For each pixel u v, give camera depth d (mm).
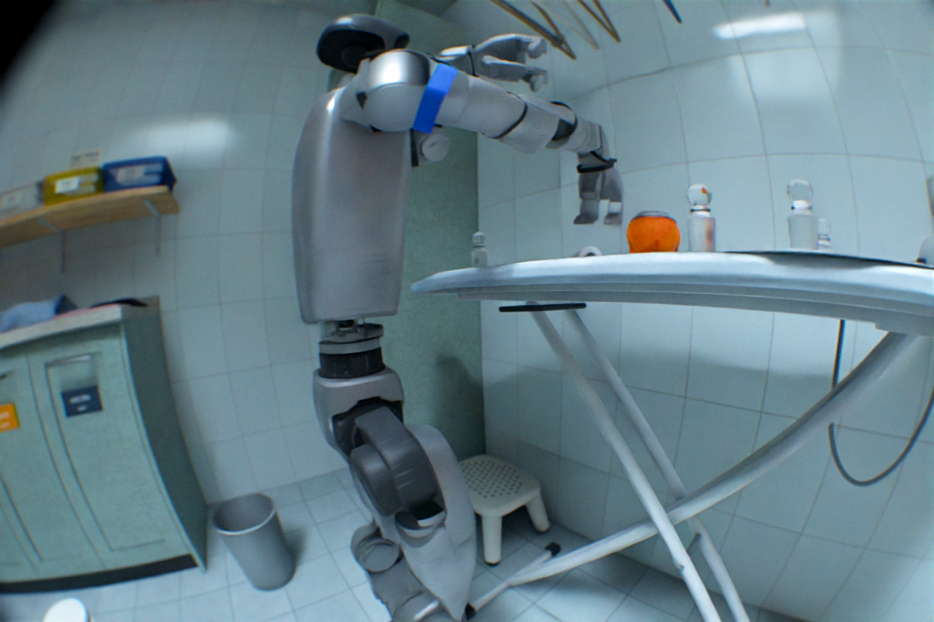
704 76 537
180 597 533
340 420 363
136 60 420
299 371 1344
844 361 460
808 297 187
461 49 384
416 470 330
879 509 377
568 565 646
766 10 337
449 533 366
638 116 698
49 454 301
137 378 582
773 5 315
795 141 441
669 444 803
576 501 1069
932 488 268
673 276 261
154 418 672
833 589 433
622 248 824
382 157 310
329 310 332
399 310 1043
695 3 456
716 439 705
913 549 276
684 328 738
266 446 1250
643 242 502
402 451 331
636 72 658
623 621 677
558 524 1139
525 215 1048
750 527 636
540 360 1102
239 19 694
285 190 1164
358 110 256
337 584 798
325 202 285
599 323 917
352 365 382
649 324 806
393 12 764
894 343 209
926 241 201
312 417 1407
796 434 316
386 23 299
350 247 313
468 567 408
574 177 886
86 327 426
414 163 530
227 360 1102
